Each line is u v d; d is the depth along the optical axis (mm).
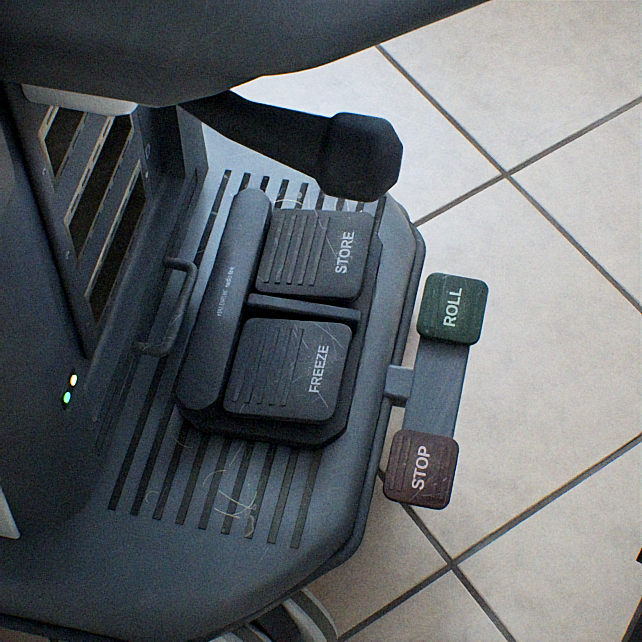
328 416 888
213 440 914
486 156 1277
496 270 1196
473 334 963
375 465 929
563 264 1199
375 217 1026
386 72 1341
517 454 1087
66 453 824
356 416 928
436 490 918
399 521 1053
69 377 789
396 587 1021
